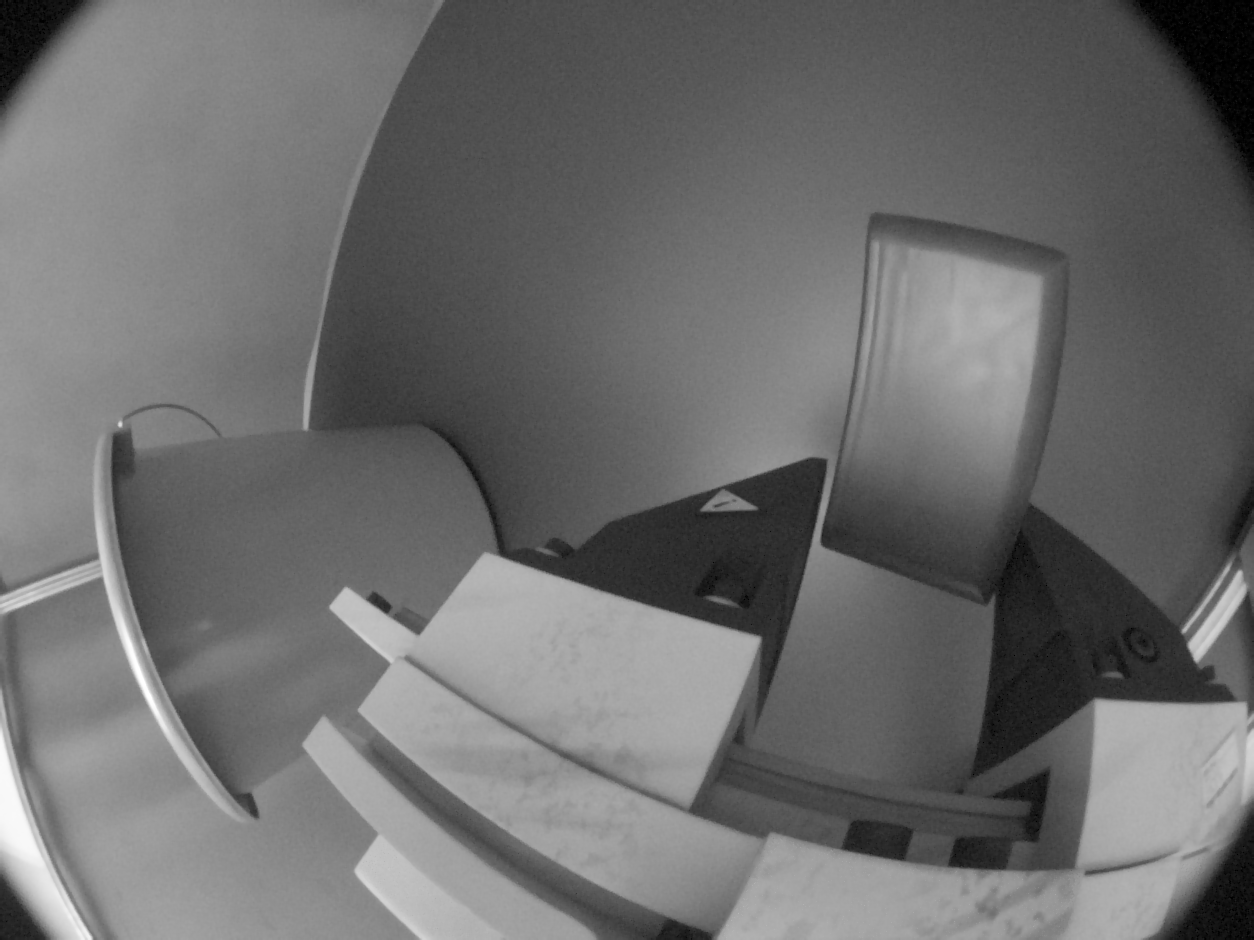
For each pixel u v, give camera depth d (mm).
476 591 61
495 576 63
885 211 152
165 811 223
